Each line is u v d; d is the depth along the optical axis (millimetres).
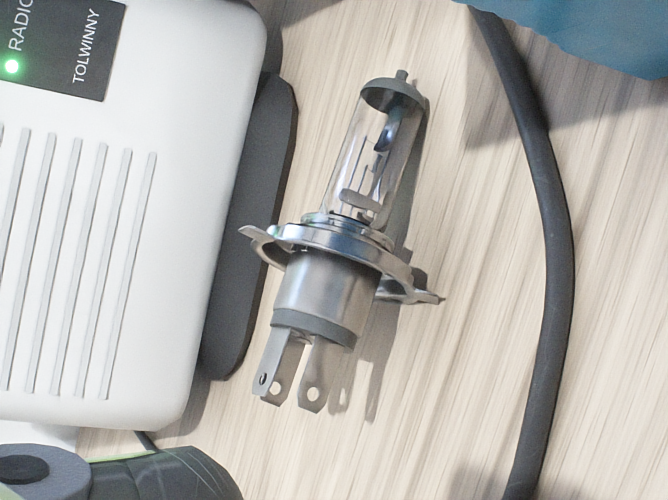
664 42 184
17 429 444
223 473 105
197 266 324
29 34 282
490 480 228
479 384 236
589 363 209
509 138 240
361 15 302
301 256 247
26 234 293
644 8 168
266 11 353
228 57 317
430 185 263
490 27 243
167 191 314
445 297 251
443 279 253
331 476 279
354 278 244
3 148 285
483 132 249
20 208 291
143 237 313
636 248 204
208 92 316
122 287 311
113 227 306
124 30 298
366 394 271
